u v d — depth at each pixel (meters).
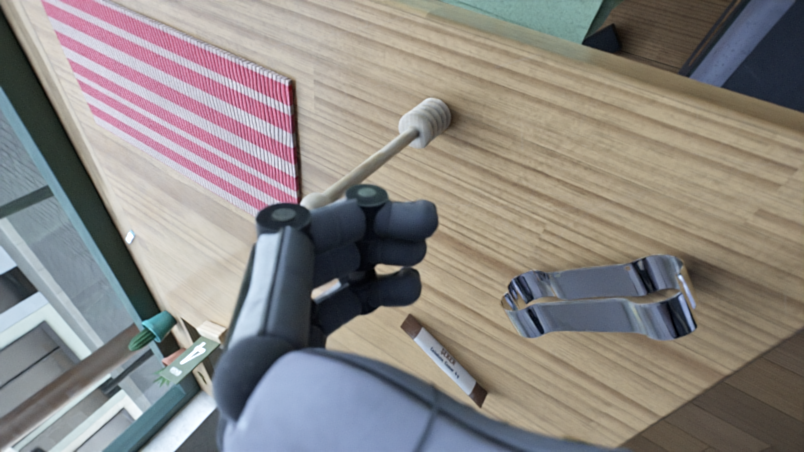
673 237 0.197
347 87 0.252
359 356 0.059
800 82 0.511
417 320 0.359
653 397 0.262
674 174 0.181
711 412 1.186
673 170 0.180
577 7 0.421
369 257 0.116
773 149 0.157
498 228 0.252
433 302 0.331
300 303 0.073
